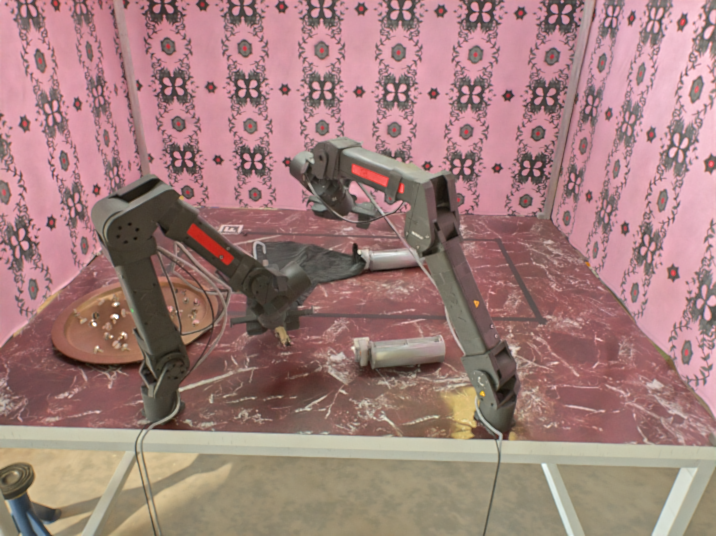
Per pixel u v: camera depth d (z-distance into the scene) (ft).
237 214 5.768
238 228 5.422
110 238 2.337
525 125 5.494
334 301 4.171
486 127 5.503
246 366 3.416
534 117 5.463
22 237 3.776
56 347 3.466
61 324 3.698
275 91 5.369
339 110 5.429
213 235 2.715
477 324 2.806
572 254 5.057
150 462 6.152
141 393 2.903
